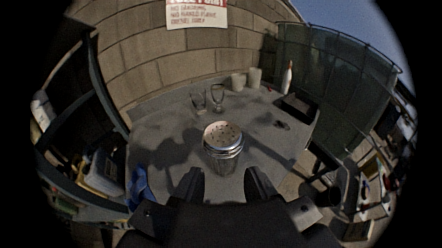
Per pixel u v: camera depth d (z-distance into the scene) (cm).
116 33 13.5
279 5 42.8
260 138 34.5
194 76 61.2
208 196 20.2
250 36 61.2
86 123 19.6
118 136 44.2
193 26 38.0
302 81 61.7
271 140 33.4
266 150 30.4
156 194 18.5
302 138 32.6
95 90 17.1
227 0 31.5
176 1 20.5
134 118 43.6
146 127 40.1
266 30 62.8
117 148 46.2
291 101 55.9
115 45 17.6
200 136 36.1
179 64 50.4
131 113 40.9
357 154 69.5
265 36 67.5
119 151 41.1
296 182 85.9
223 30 49.0
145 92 46.5
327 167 55.6
